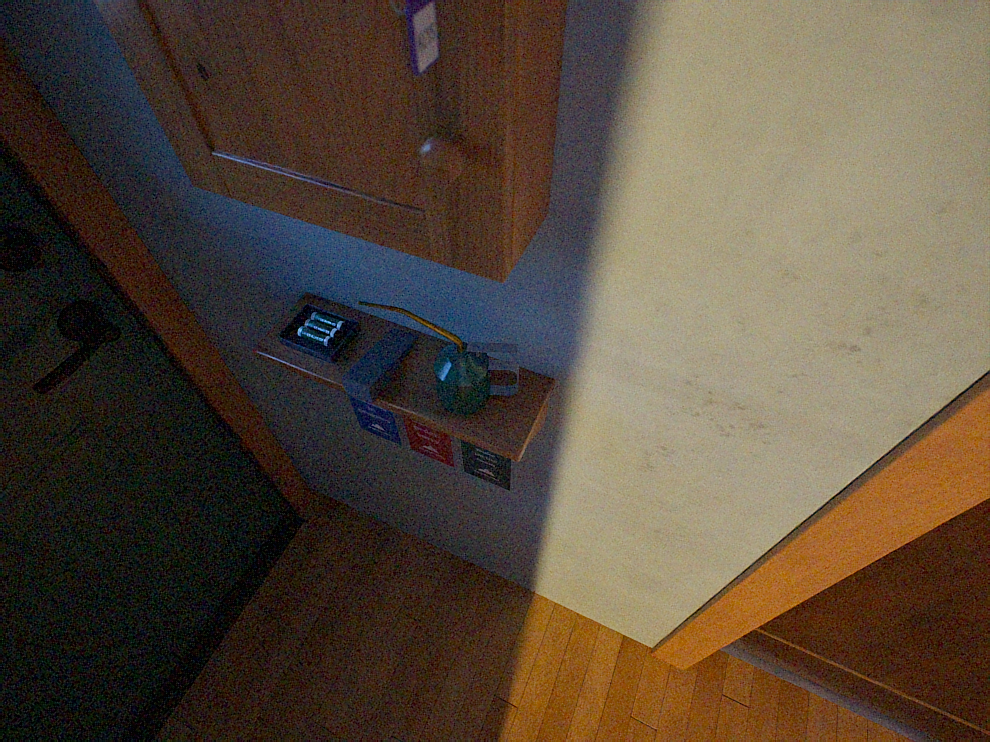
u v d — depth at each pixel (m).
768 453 0.634
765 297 0.479
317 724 1.318
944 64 0.317
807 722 1.309
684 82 0.378
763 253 0.448
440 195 0.408
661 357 0.590
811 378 0.525
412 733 1.304
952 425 0.477
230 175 0.501
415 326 0.752
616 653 1.399
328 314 0.761
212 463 1.222
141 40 0.423
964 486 0.524
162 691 1.330
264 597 1.494
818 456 0.602
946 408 0.483
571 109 0.426
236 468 1.305
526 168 0.406
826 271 0.437
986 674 0.981
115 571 1.070
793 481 0.653
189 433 1.127
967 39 0.305
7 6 0.621
